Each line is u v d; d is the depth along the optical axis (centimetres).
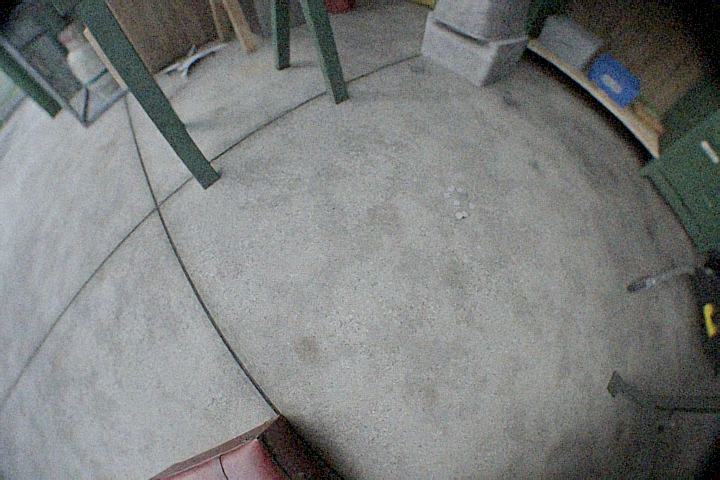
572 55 71.3
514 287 55.1
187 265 58.7
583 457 37.4
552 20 65.6
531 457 40.1
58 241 63.6
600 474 34.2
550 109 80.5
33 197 75.2
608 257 56.7
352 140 70.4
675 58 40.5
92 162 77.1
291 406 47.8
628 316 49.7
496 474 39.7
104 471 37.2
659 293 51.0
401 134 71.2
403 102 76.8
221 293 56.2
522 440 42.1
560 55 76.6
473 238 59.6
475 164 67.5
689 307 47.3
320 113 75.1
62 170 78.9
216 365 50.5
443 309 54.1
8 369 43.7
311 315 54.4
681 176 49.9
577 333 49.9
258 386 49.6
